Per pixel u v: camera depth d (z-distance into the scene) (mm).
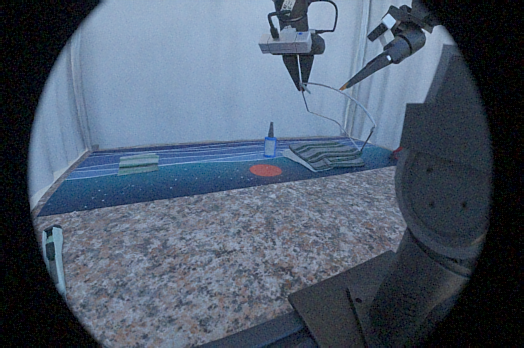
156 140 738
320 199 415
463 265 77
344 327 137
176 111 722
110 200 359
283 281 229
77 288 187
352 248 284
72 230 272
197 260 250
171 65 660
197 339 163
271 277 233
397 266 117
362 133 1001
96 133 636
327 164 573
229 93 771
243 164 580
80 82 541
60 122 482
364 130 992
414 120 89
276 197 412
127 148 668
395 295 113
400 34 398
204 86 748
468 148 62
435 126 77
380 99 906
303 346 130
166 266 236
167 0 579
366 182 510
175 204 366
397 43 395
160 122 722
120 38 568
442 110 73
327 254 272
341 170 579
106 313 170
